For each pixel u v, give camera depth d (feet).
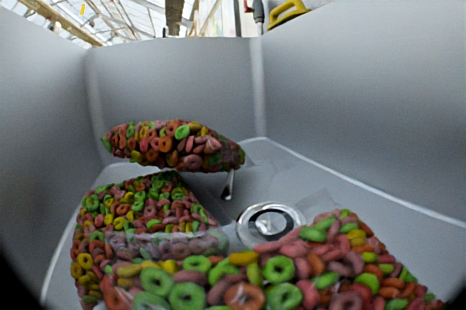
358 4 0.529
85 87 0.778
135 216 0.334
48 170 0.301
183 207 0.408
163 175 0.574
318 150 0.882
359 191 0.562
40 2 3.261
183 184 0.558
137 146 0.471
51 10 4.839
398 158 0.444
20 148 0.166
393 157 0.466
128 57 0.971
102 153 0.875
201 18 7.915
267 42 1.263
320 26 0.766
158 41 1.059
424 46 0.312
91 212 0.292
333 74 0.746
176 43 1.119
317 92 0.862
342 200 0.542
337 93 0.737
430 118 0.322
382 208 0.411
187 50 1.160
